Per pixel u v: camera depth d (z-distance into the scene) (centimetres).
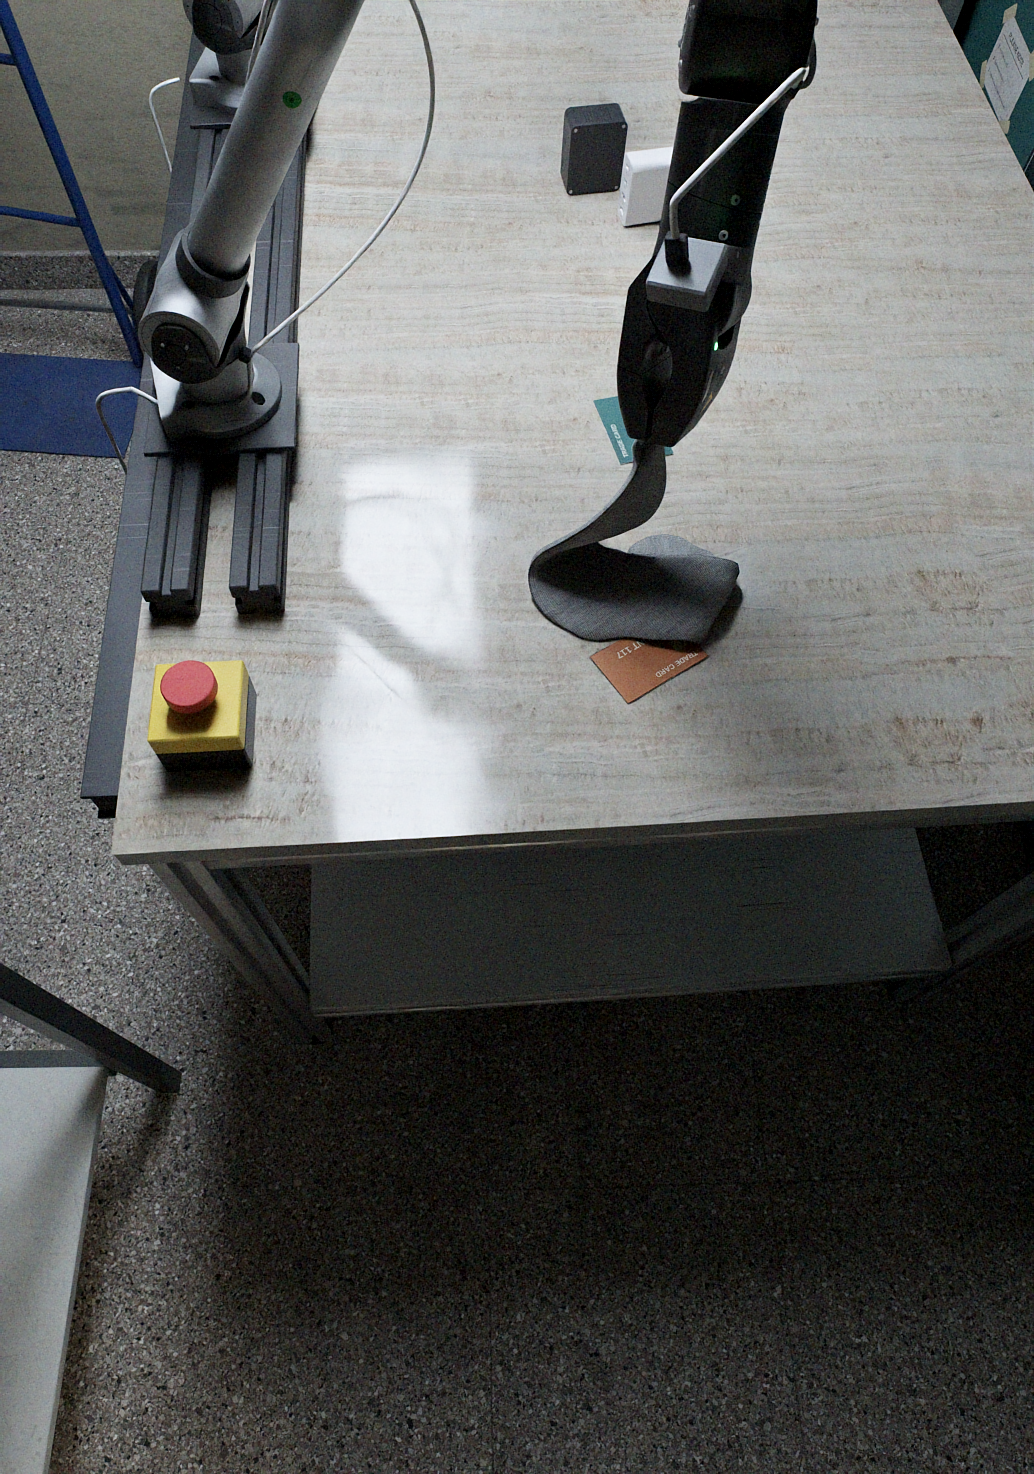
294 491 92.2
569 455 94.9
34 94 162.6
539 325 103.3
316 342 101.5
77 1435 126.1
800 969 132.7
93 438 204.7
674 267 55.4
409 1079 147.5
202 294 77.5
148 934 157.0
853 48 129.0
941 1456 126.8
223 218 72.8
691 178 51.1
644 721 81.5
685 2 133.5
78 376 212.7
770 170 63.3
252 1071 147.6
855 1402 129.4
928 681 83.9
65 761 170.8
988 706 82.8
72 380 212.1
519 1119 145.2
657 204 109.0
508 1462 125.7
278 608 85.1
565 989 130.9
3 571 189.3
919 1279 136.2
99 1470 124.5
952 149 119.1
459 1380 129.7
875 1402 129.4
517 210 112.1
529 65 125.8
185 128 118.7
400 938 133.7
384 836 76.4
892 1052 150.6
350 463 93.9
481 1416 127.9
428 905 135.9
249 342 95.6
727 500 92.7
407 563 88.6
